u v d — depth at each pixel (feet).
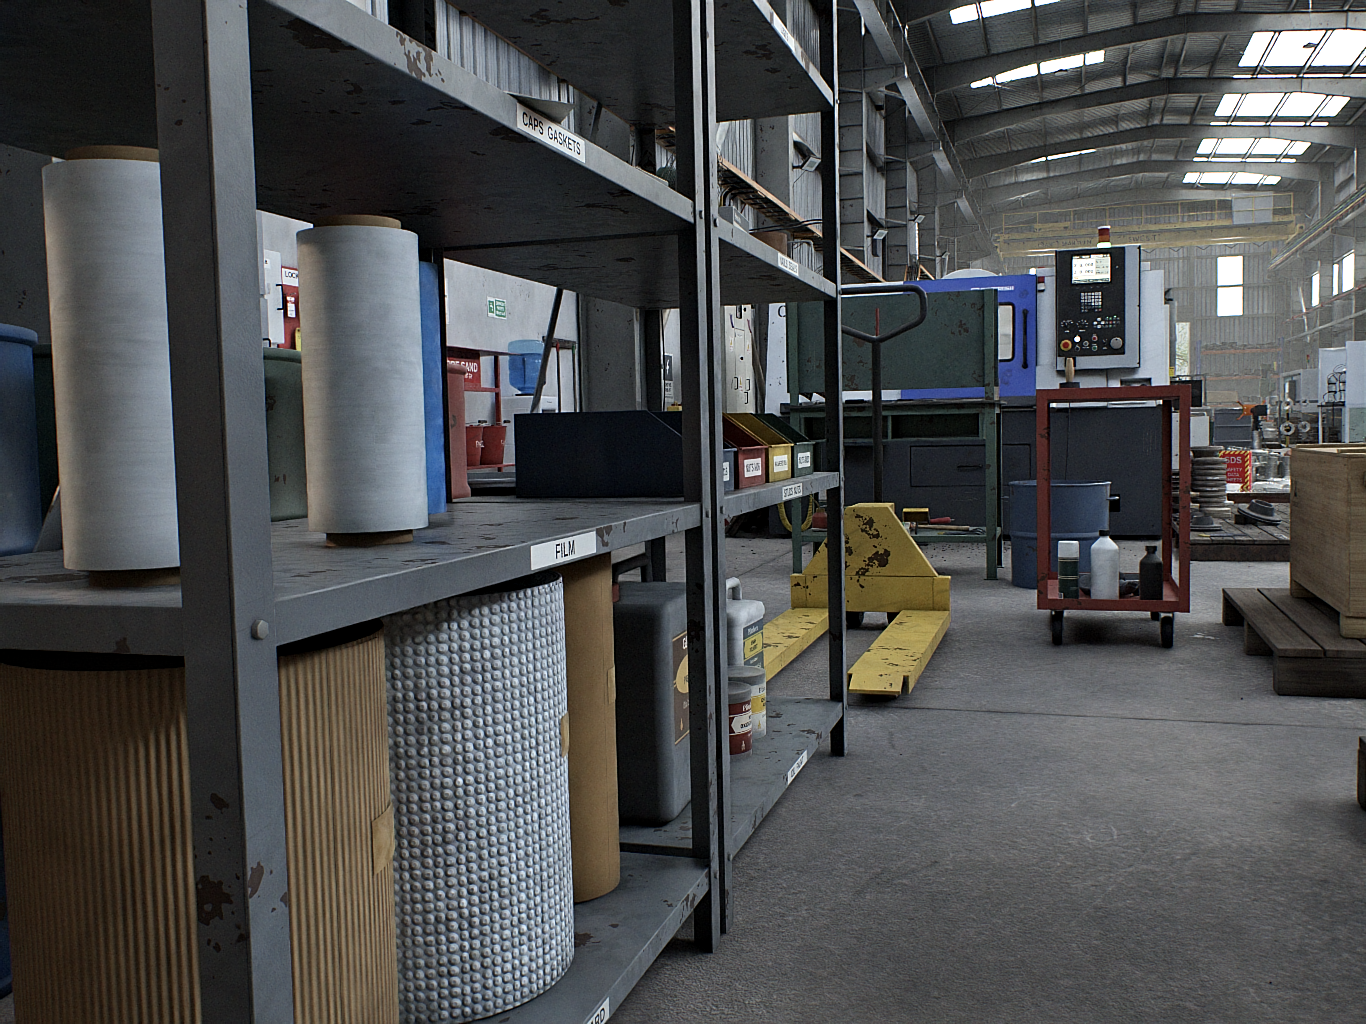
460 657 4.007
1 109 3.222
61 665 2.948
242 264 2.377
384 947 3.324
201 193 2.310
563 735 4.407
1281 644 10.406
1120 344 23.134
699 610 5.517
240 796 2.379
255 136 3.572
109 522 2.700
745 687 7.337
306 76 2.991
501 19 6.481
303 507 7.339
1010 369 24.115
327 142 3.665
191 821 2.895
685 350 5.452
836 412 8.669
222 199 2.322
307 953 3.060
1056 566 16.972
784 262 6.950
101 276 2.664
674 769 6.081
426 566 3.080
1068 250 23.356
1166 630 12.397
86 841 2.882
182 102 2.308
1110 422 23.612
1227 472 34.003
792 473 7.834
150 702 2.858
